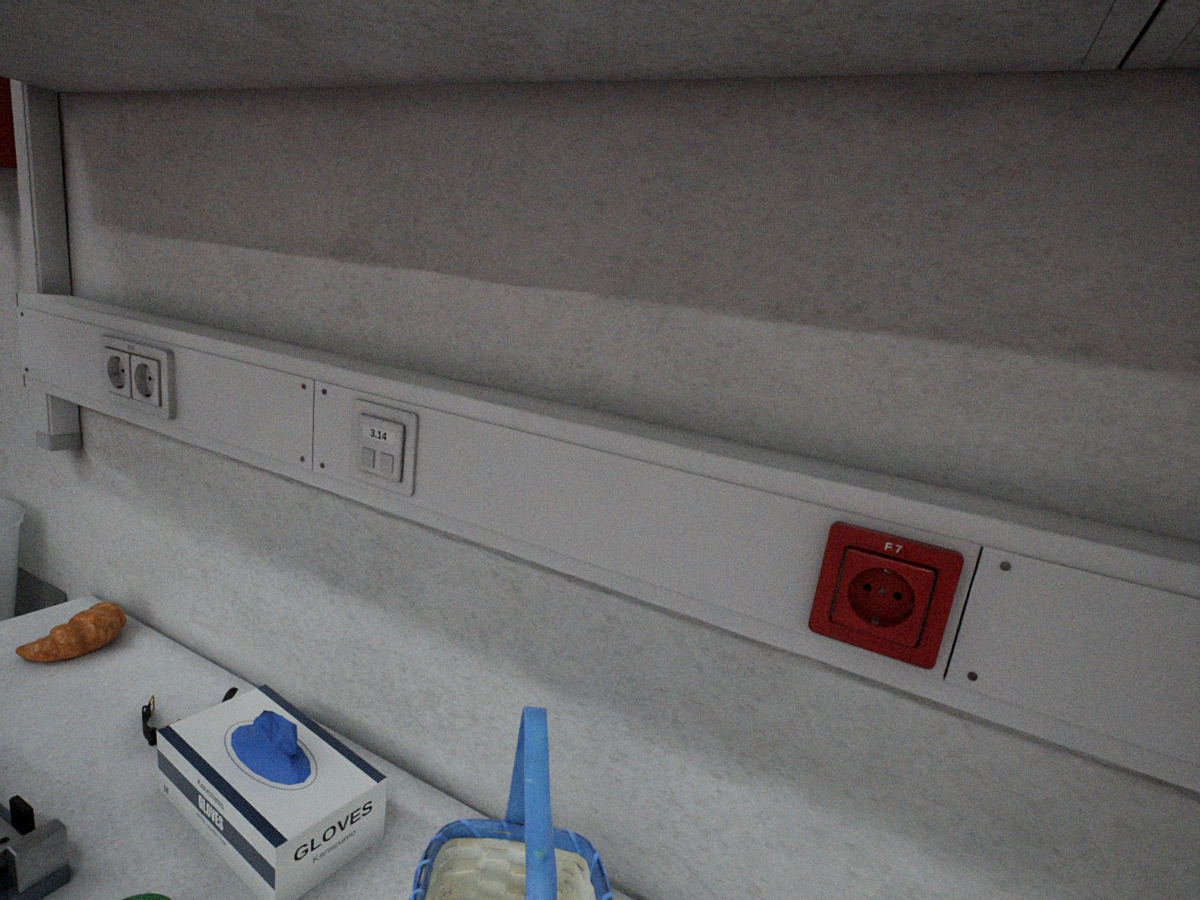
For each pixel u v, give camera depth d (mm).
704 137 512
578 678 651
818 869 566
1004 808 489
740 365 527
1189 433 406
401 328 685
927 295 459
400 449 601
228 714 730
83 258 936
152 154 827
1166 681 370
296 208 727
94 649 920
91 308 833
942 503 419
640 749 631
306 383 655
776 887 587
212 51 602
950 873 515
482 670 709
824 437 506
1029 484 449
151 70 701
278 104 714
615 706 636
